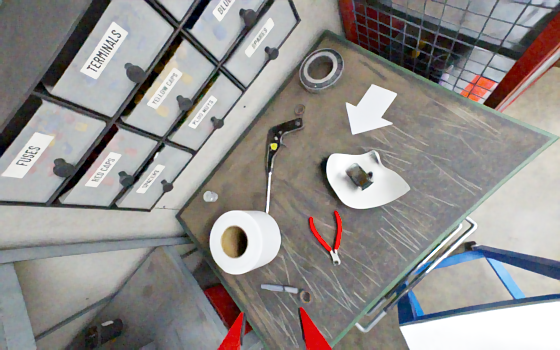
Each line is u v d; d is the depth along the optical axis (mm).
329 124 695
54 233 615
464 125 568
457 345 507
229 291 728
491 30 550
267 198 719
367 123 652
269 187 723
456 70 940
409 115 617
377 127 640
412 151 599
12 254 551
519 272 1199
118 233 752
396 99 636
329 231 642
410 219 575
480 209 1288
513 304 498
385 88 652
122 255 831
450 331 514
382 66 666
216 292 1129
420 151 592
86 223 653
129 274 929
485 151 545
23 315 487
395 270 569
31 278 662
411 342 535
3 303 485
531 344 473
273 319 659
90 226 668
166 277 850
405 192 552
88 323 966
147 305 859
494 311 495
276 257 686
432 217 559
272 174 738
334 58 689
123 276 913
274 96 786
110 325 841
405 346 1310
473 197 538
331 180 630
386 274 574
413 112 615
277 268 679
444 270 1299
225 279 737
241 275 719
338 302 604
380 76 663
